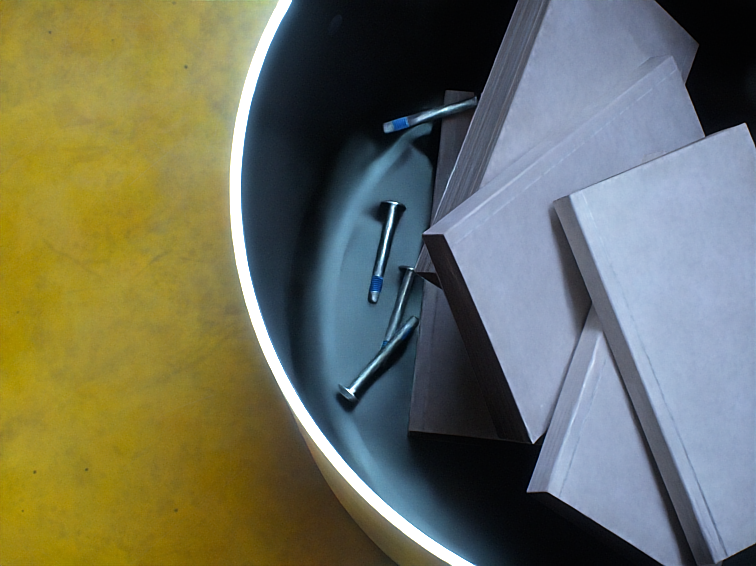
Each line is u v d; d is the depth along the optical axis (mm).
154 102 1083
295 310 1035
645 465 955
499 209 937
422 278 1055
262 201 927
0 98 1079
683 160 969
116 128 1078
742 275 973
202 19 1100
